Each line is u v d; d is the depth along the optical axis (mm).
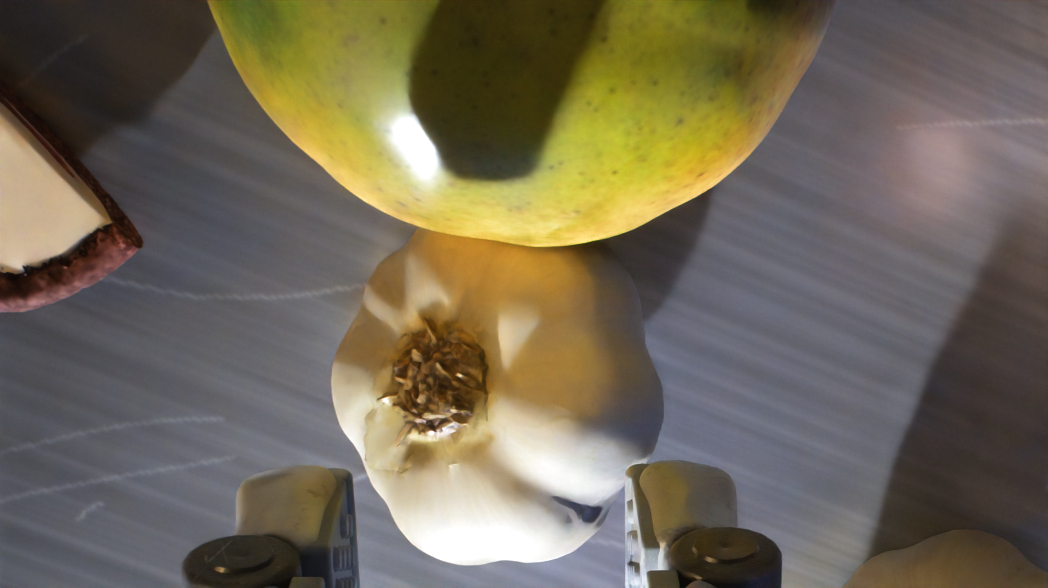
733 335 347
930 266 346
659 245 342
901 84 337
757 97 285
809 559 360
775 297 346
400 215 296
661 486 275
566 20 267
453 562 325
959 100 339
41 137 322
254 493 272
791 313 347
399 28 269
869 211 343
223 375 343
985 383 353
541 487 312
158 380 342
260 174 334
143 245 336
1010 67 338
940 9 334
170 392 343
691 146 283
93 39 326
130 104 329
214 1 287
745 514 357
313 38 274
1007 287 348
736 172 339
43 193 320
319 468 278
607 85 272
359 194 295
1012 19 335
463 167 280
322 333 342
